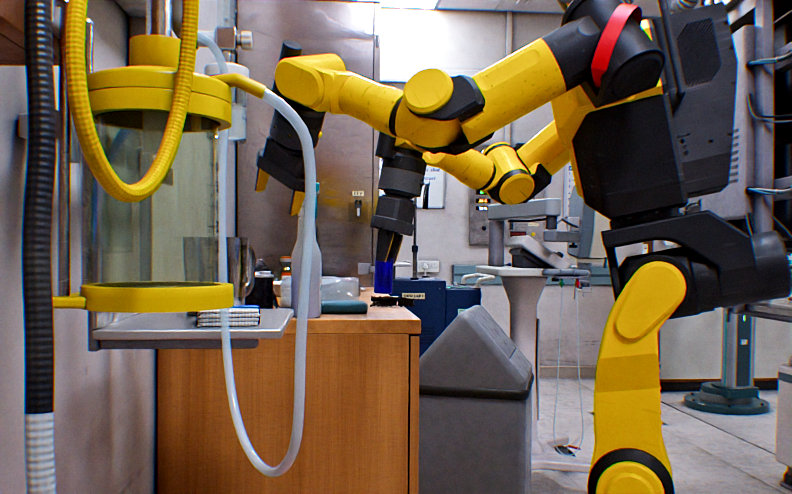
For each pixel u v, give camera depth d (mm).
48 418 345
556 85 1114
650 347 1251
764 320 5574
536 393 3257
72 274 951
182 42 546
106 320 892
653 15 5989
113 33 1123
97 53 1046
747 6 2345
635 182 1234
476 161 1540
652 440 1280
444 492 2253
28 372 343
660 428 1277
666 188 1225
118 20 1149
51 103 358
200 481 1419
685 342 5520
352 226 2640
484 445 2222
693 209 2890
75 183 960
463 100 1108
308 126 1304
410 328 1450
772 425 4494
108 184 467
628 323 1253
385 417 1449
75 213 961
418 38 5875
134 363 1262
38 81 356
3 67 735
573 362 6048
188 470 1416
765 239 1233
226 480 1423
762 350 5578
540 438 3463
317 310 1464
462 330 2231
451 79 1129
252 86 614
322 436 1438
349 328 1439
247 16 2592
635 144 1222
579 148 1271
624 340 1265
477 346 2222
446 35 5895
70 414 946
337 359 1438
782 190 2106
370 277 2650
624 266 1308
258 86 615
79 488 979
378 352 1445
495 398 2209
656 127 1208
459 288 3821
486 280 3807
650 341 1251
